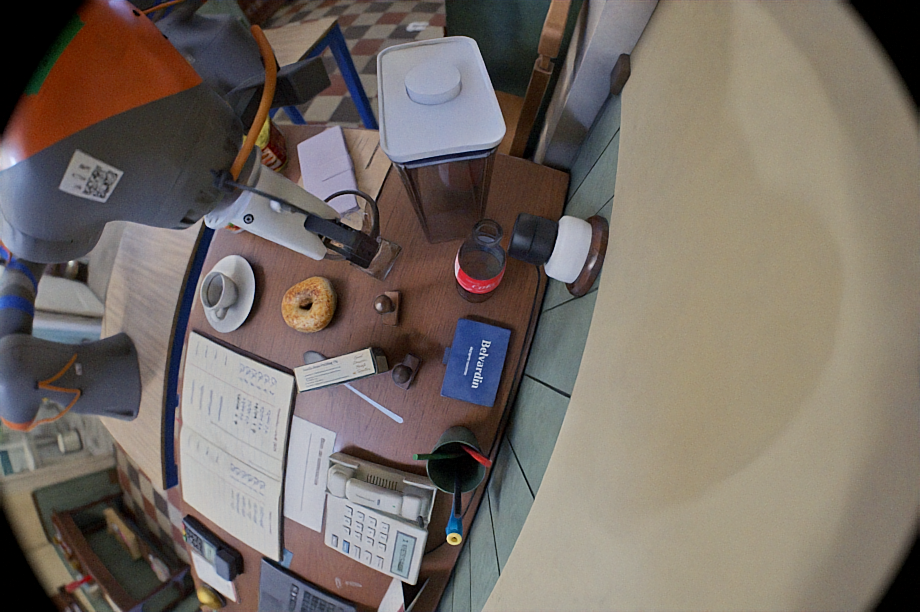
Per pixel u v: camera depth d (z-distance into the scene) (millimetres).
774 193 65
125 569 633
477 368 422
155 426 433
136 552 810
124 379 392
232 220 170
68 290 918
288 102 147
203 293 391
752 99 68
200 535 377
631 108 226
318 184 432
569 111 375
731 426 72
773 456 50
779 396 55
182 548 1086
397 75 216
